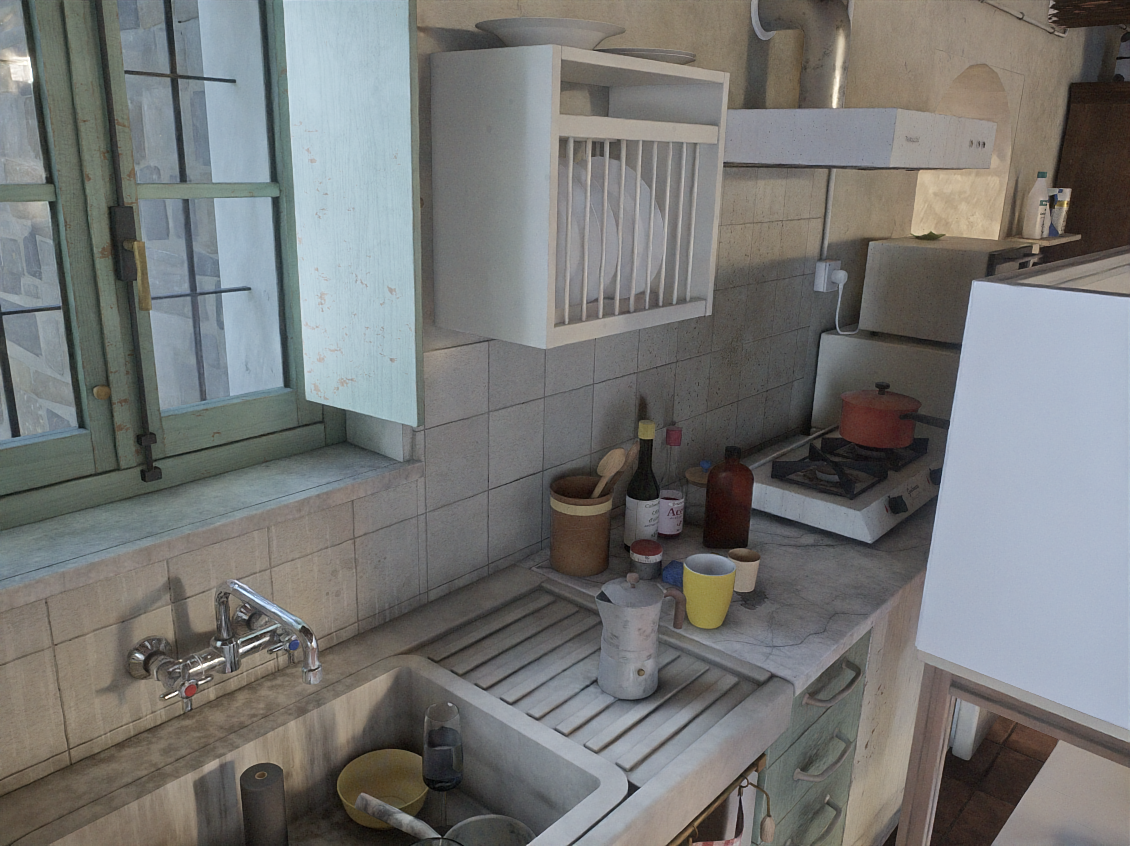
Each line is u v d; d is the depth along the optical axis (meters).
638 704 1.326
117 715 1.184
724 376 2.223
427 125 1.382
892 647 1.837
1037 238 3.743
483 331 1.400
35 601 1.074
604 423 1.879
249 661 1.325
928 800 1.490
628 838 1.063
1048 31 3.671
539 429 1.722
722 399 2.240
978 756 2.600
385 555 1.487
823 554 1.821
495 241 1.344
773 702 1.326
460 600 1.593
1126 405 1.167
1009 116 3.551
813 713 1.560
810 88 1.958
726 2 1.916
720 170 1.576
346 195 1.316
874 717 1.844
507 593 1.623
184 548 1.193
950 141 1.841
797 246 2.375
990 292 1.255
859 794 1.877
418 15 1.327
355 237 1.325
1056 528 1.255
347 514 1.408
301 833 1.273
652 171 1.451
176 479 1.351
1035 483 1.263
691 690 1.365
